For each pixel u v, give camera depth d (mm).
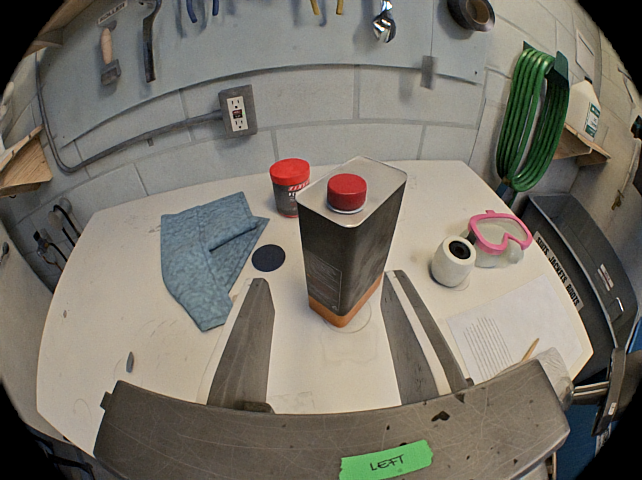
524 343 263
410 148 627
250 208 507
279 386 263
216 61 374
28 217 429
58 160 368
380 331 313
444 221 465
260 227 458
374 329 316
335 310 286
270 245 426
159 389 240
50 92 208
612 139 397
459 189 549
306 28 357
